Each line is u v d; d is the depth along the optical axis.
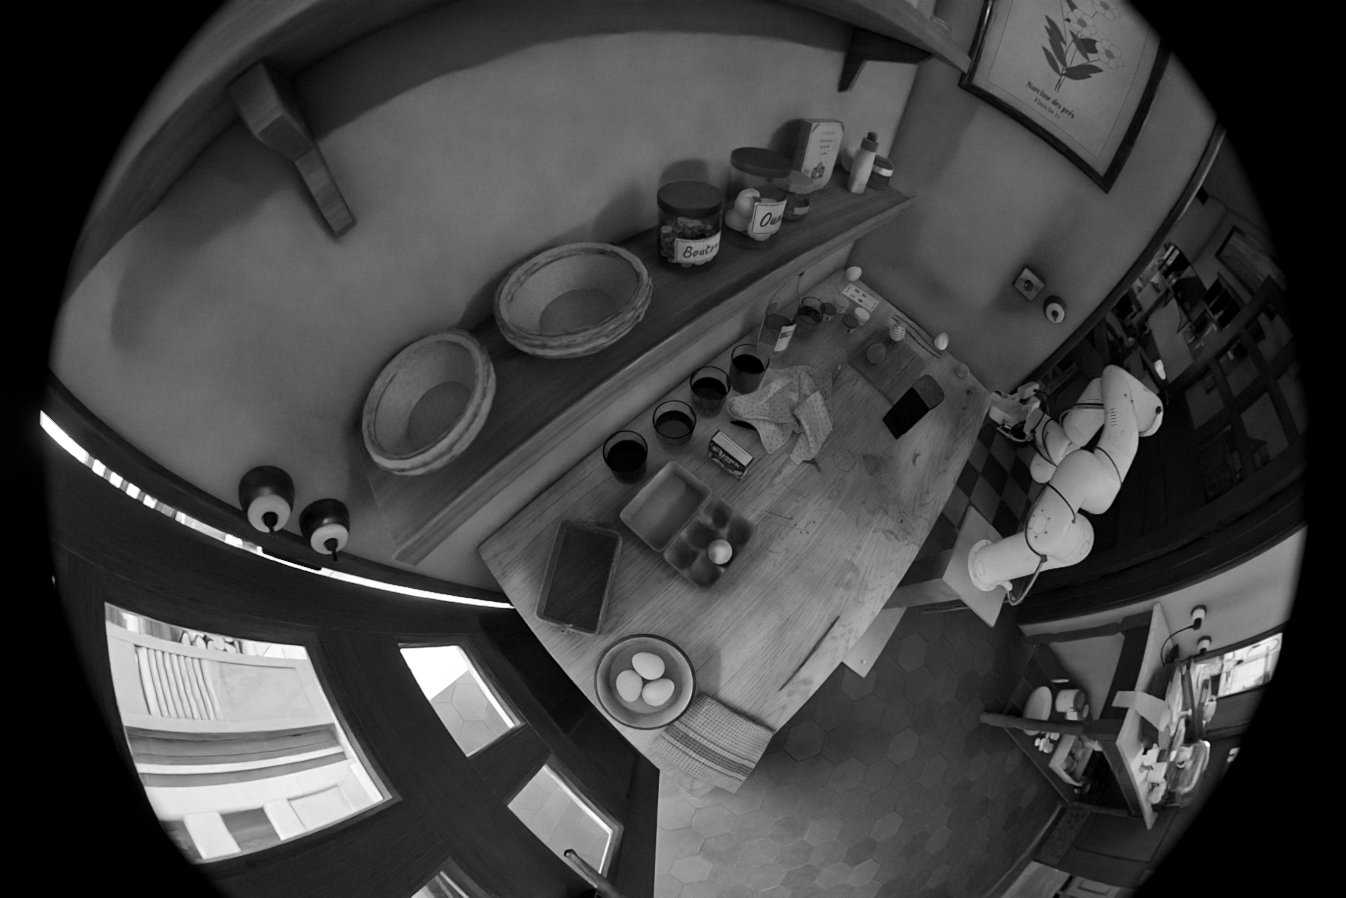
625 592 0.630
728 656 0.585
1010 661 1.131
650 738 0.518
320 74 0.064
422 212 0.215
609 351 0.327
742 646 0.593
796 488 0.721
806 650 0.588
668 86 0.263
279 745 0.535
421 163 0.182
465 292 0.306
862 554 0.664
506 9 0.114
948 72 0.373
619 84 0.234
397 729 0.281
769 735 0.509
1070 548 0.378
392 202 0.188
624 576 0.643
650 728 0.491
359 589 0.409
